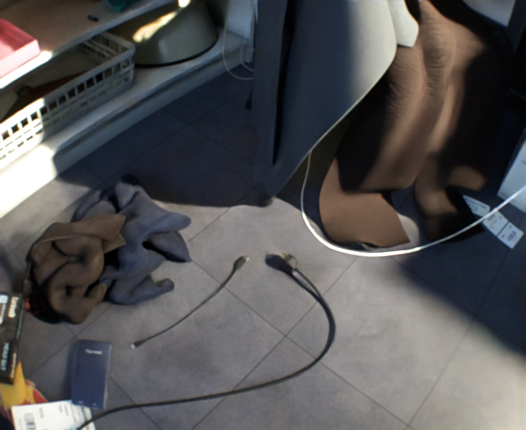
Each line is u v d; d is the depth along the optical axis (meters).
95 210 0.932
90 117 1.092
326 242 0.992
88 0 1.032
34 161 0.980
